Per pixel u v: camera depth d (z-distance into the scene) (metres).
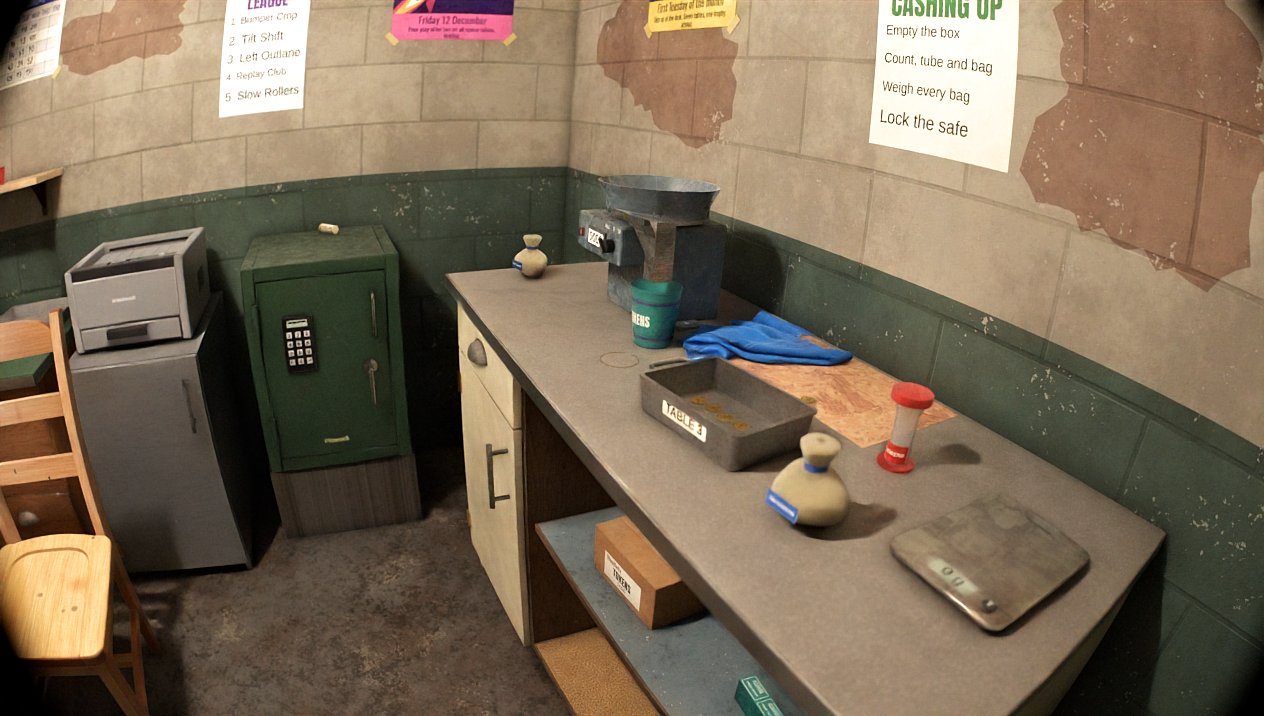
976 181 0.890
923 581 0.583
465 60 1.977
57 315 0.888
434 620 1.571
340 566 1.706
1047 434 0.819
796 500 0.640
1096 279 0.723
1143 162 0.623
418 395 2.316
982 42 0.819
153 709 0.993
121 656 0.942
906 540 0.622
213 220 1.734
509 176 2.204
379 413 1.792
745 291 1.464
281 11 1.603
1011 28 0.764
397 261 1.674
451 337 2.306
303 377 1.642
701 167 1.557
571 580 1.136
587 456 0.815
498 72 2.047
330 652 1.380
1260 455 0.487
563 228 2.372
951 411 0.968
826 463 0.643
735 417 0.905
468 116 2.056
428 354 2.283
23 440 1.037
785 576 0.595
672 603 1.027
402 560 1.785
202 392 1.375
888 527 0.674
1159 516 0.636
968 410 0.955
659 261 1.099
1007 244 0.856
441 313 2.256
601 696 1.277
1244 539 0.498
